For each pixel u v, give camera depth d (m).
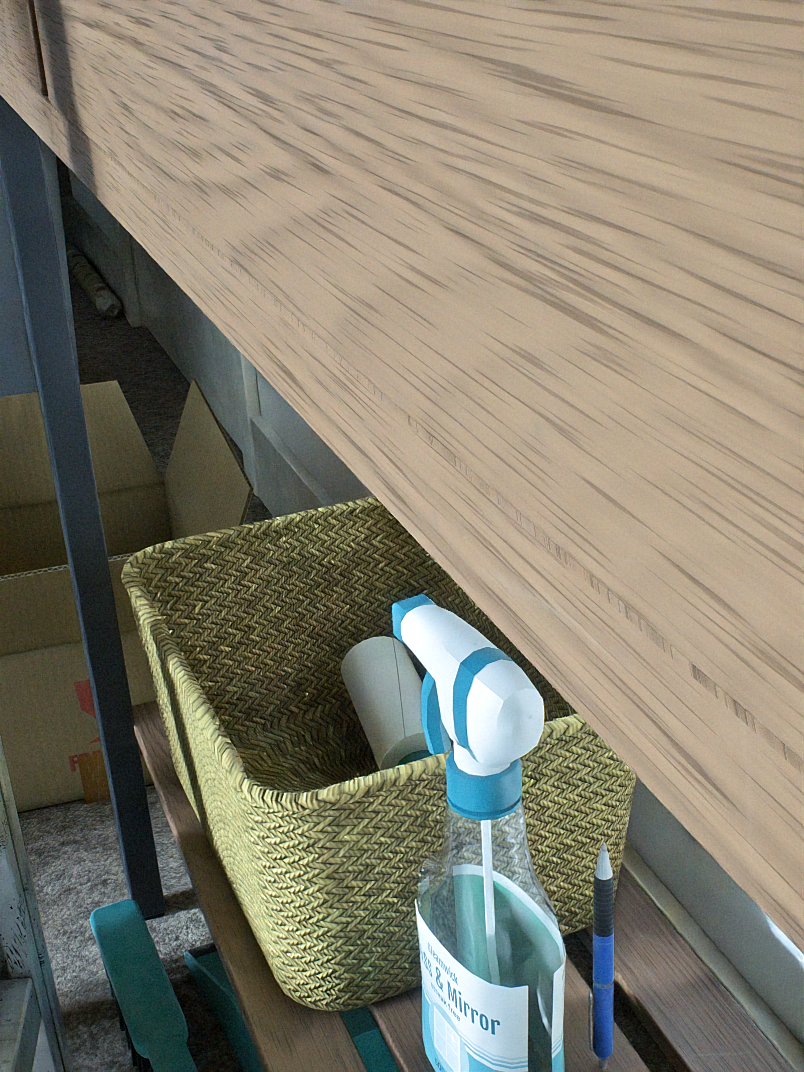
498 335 0.131
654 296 0.102
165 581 0.908
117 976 0.928
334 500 1.499
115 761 1.001
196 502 1.293
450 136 0.132
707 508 0.101
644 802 0.916
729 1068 0.683
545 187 0.115
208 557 0.915
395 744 0.854
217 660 0.942
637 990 0.733
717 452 0.098
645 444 0.108
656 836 0.909
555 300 0.118
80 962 1.033
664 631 0.112
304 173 0.180
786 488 0.091
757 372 0.092
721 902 0.841
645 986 0.736
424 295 0.148
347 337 0.177
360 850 0.673
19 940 0.815
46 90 0.432
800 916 0.104
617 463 0.113
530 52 0.113
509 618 0.149
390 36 0.141
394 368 0.162
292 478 1.596
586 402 0.116
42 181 0.822
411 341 0.154
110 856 1.145
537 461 0.129
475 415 0.141
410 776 0.662
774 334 0.089
